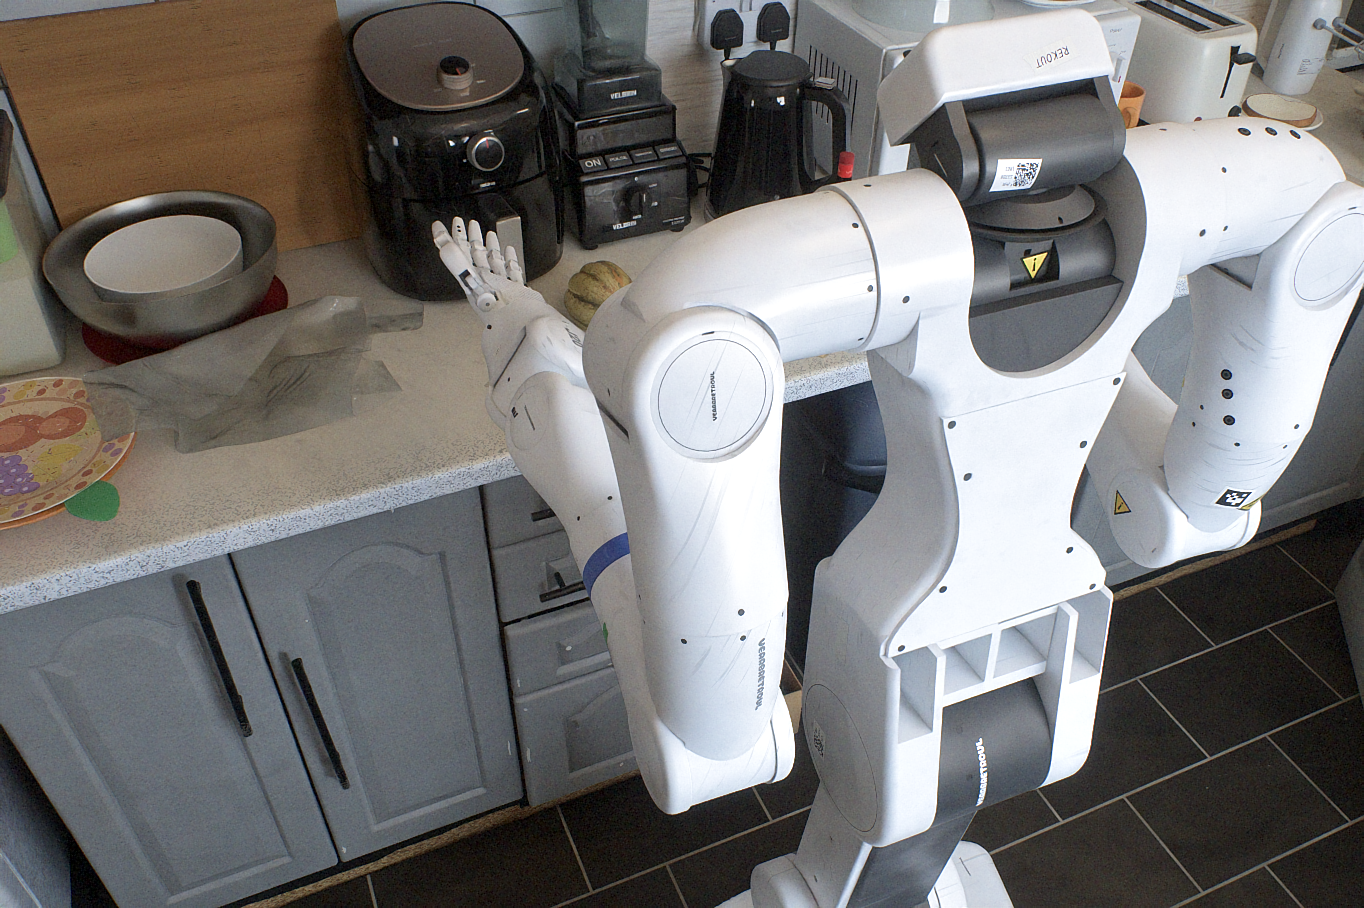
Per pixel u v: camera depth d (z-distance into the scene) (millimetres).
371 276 1630
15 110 1458
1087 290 717
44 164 1481
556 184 1549
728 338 620
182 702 1420
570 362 956
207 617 1301
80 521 1247
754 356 629
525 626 1573
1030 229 706
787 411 1898
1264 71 2174
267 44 1508
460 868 1922
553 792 1836
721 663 672
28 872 1644
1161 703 2194
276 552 1332
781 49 1855
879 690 842
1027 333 717
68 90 1445
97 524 1244
